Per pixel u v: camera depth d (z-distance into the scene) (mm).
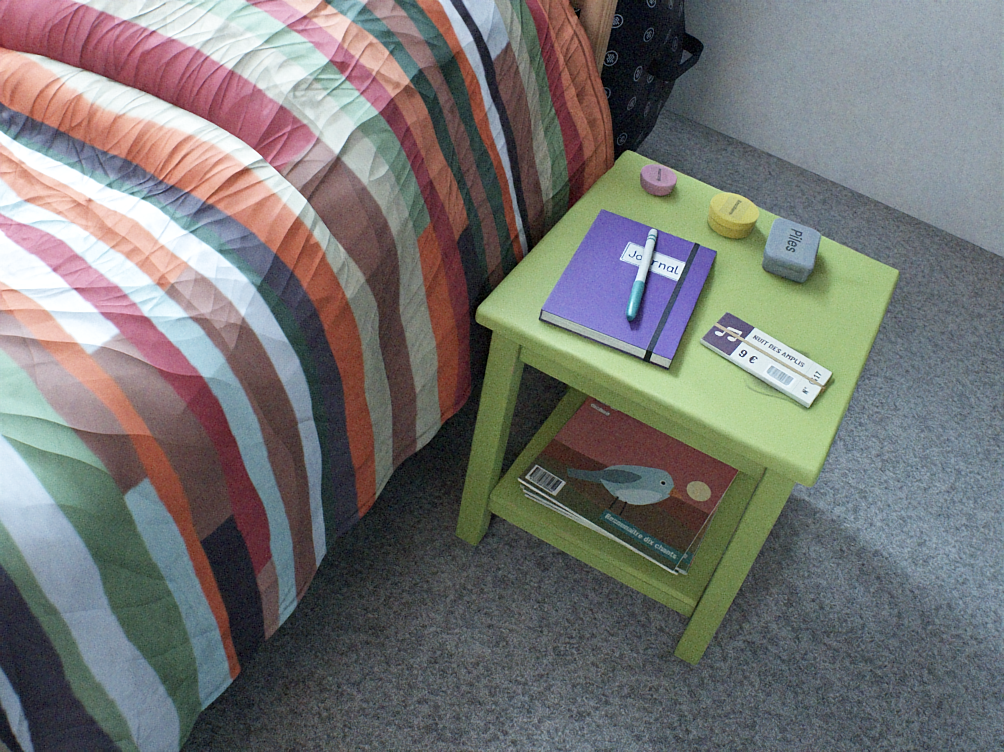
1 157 809
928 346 1645
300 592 863
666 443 1238
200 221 770
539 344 974
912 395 1550
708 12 1920
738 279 1087
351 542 1200
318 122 836
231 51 842
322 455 846
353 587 1154
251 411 745
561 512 1153
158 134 807
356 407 865
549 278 1038
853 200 1934
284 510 804
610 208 1144
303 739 1008
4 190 781
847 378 997
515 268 1043
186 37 851
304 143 824
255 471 761
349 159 839
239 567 769
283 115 827
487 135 1001
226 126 827
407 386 940
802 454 912
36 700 612
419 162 912
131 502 664
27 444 617
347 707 1043
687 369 972
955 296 1760
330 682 1061
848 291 1102
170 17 860
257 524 773
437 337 954
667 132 2004
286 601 845
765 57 1911
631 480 1186
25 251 720
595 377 961
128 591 668
